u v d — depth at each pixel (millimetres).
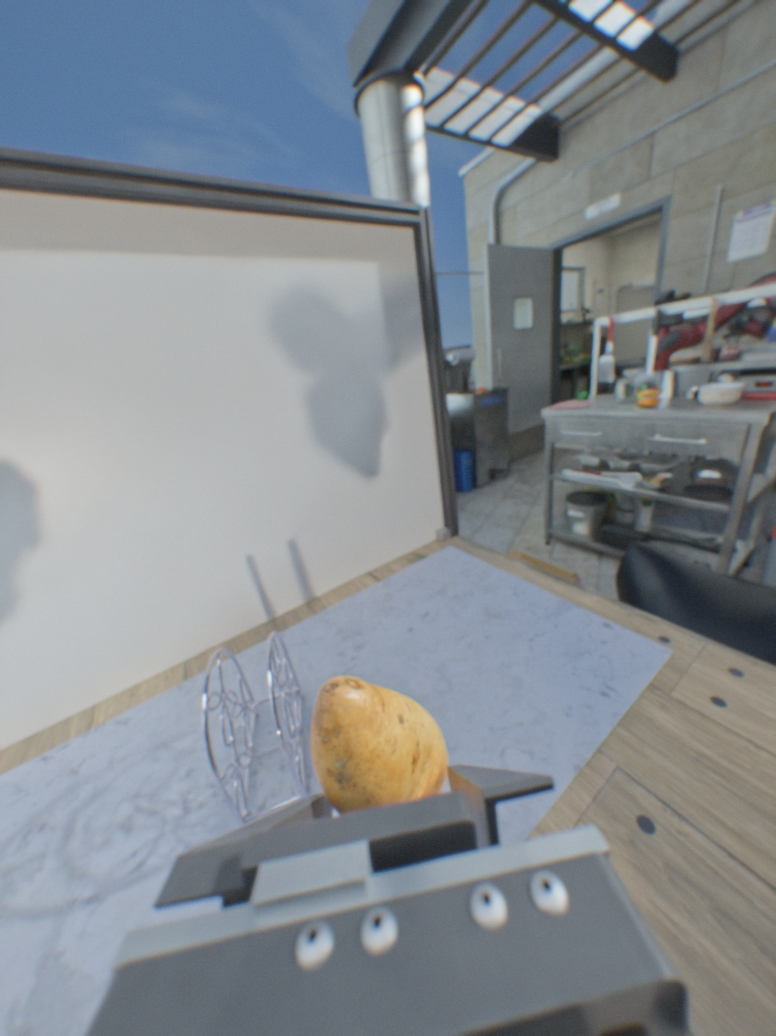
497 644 553
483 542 2358
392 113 2105
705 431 1350
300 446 652
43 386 443
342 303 634
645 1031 56
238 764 386
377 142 2182
